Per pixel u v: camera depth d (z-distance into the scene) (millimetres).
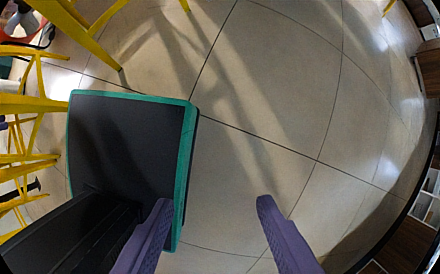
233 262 621
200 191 577
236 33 530
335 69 557
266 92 555
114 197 312
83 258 111
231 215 591
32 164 350
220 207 586
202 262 614
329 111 572
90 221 199
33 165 354
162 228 79
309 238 629
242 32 530
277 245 62
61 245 102
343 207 624
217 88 547
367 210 647
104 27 493
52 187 547
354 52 552
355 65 559
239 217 594
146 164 315
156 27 513
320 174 594
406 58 571
